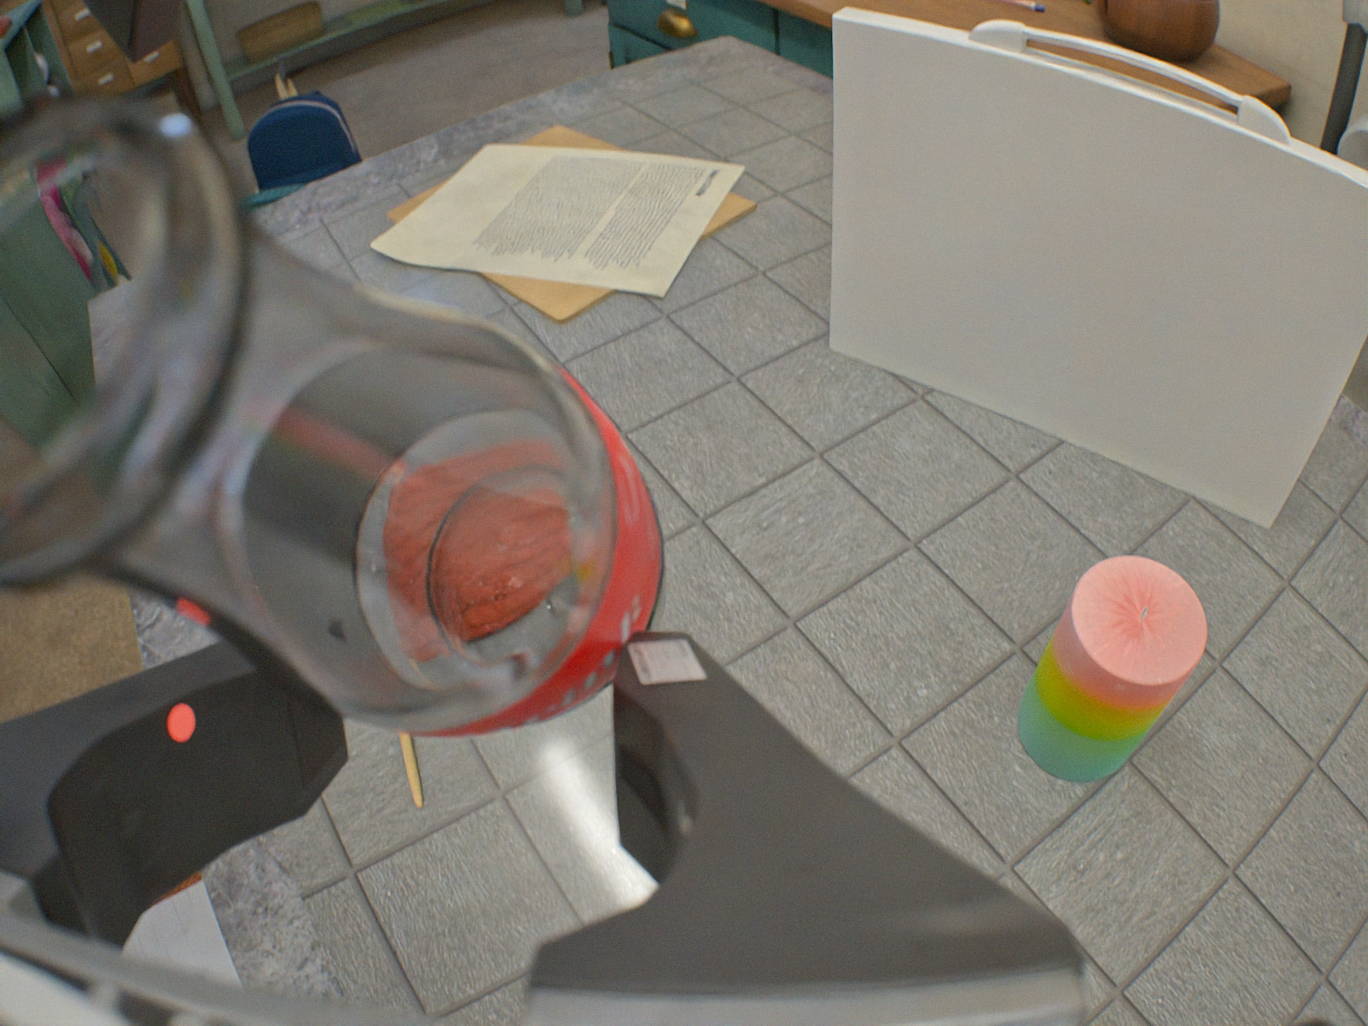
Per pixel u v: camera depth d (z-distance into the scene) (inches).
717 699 4.24
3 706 51.28
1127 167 15.38
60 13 87.27
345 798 16.75
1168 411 18.61
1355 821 13.39
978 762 16.05
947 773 16.00
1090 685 13.30
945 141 17.68
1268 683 15.99
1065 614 14.02
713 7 46.02
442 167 34.04
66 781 3.11
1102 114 14.94
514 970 14.24
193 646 19.67
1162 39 31.21
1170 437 19.03
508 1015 13.65
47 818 2.74
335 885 15.47
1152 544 18.85
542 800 16.51
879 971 2.24
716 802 3.28
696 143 33.04
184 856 3.97
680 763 3.65
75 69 94.63
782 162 31.48
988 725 16.54
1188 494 19.67
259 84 126.43
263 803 4.53
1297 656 16.25
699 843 3.00
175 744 3.99
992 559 19.15
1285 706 15.54
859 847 2.91
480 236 29.63
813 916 2.54
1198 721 15.77
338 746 5.34
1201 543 18.67
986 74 15.93
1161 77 31.19
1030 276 18.73
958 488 20.59
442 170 33.85
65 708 3.74
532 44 118.81
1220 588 17.78
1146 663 12.72
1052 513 19.80
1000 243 18.64
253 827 4.47
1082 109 15.15
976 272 19.59
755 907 2.60
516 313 26.68
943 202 18.83
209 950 22.99
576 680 4.40
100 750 3.48
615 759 4.54
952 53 16.04
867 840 2.95
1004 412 21.91
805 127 33.35
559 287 27.06
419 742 17.54
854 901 2.60
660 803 4.06
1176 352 17.47
